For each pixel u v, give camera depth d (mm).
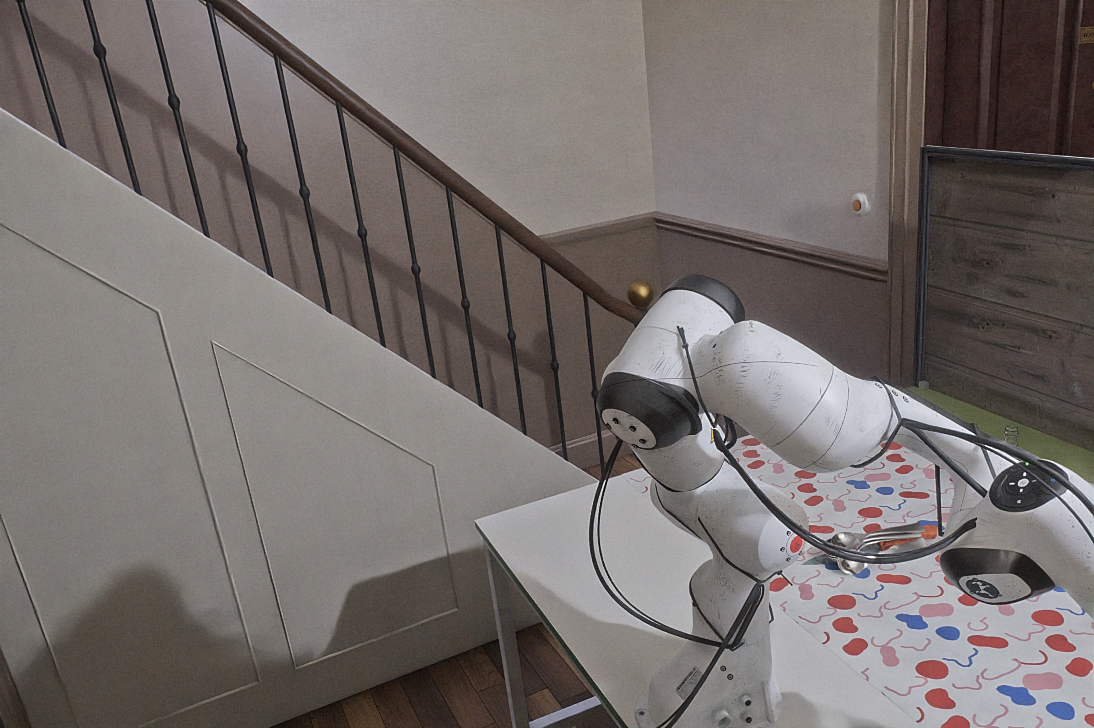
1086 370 1916
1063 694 1298
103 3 2692
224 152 2947
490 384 3603
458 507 2652
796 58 2758
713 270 3449
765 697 1280
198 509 2318
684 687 1282
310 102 3021
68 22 2667
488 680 2664
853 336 2833
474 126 3290
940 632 1454
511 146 3372
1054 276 1934
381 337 2422
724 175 3236
